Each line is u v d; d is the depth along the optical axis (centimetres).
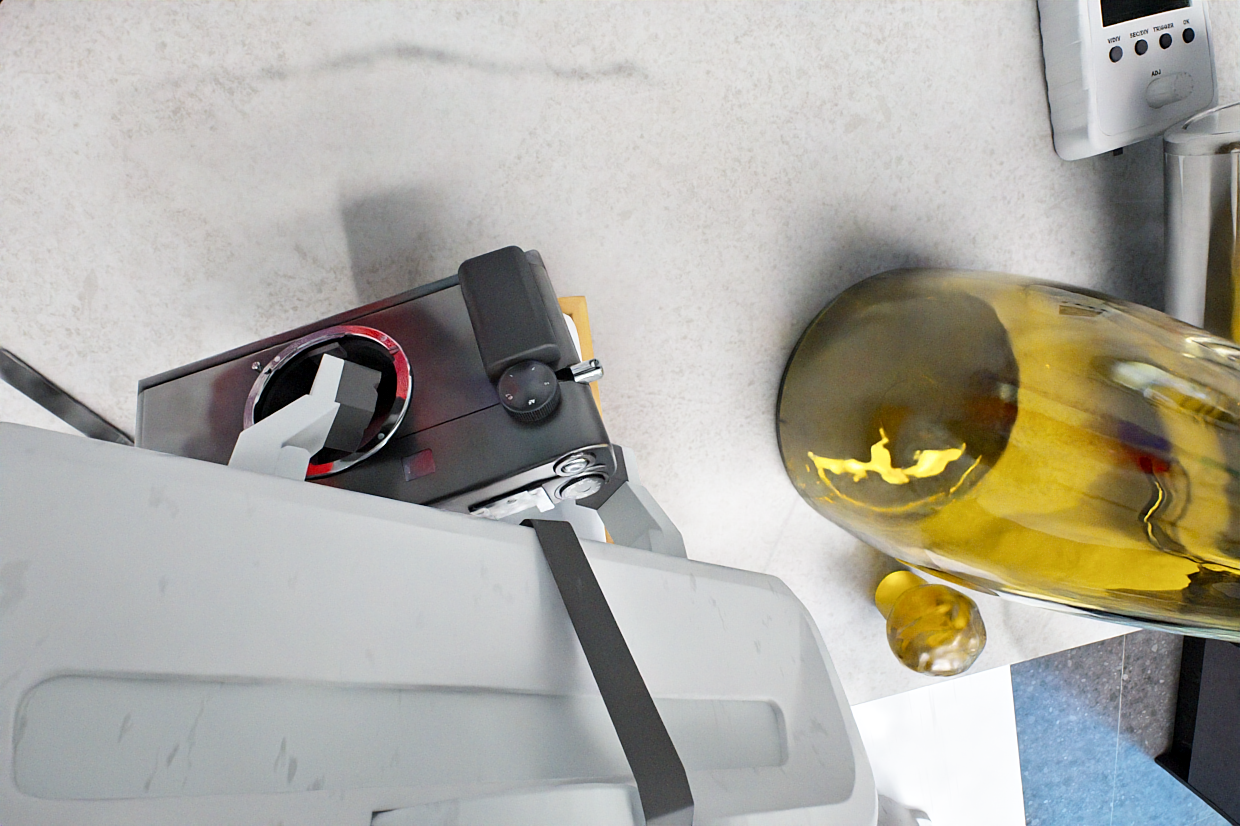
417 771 9.2
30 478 8.5
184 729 7.9
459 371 16.1
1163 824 182.1
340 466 14.9
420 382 16.1
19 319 23.8
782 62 25.4
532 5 23.6
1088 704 164.9
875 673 33.9
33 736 7.0
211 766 7.8
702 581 15.7
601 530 24.2
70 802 6.7
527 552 12.9
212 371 16.9
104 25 21.8
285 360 16.7
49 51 21.7
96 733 7.4
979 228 28.4
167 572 8.7
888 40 25.8
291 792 8.0
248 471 10.6
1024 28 26.4
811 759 13.7
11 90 21.8
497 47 23.8
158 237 23.8
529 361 15.4
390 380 18.2
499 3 23.5
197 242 24.0
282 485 10.7
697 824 10.6
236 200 23.9
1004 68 26.7
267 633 9.0
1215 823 186.5
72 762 7.1
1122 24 24.8
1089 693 164.0
